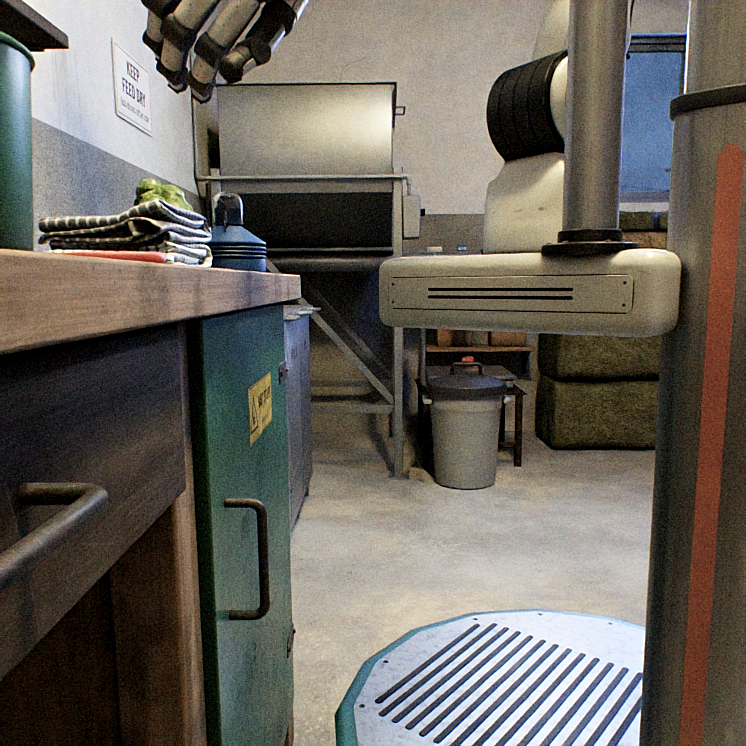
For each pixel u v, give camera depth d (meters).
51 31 1.055
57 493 0.296
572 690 0.964
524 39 3.523
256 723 0.836
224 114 2.734
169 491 0.504
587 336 3.267
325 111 2.728
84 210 1.738
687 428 0.665
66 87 1.643
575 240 0.638
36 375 0.312
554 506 2.560
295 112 2.730
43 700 0.600
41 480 0.316
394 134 3.600
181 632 0.575
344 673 1.475
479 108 3.576
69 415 0.345
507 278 0.684
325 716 1.329
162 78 2.361
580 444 3.373
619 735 0.867
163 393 0.492
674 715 0.708
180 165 2.565
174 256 0.744
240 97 2.723
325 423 3.842
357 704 0.938
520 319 0.683
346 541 2.229
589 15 0.608
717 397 0.644
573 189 0.638
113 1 1.934
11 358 0.293
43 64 1.532
